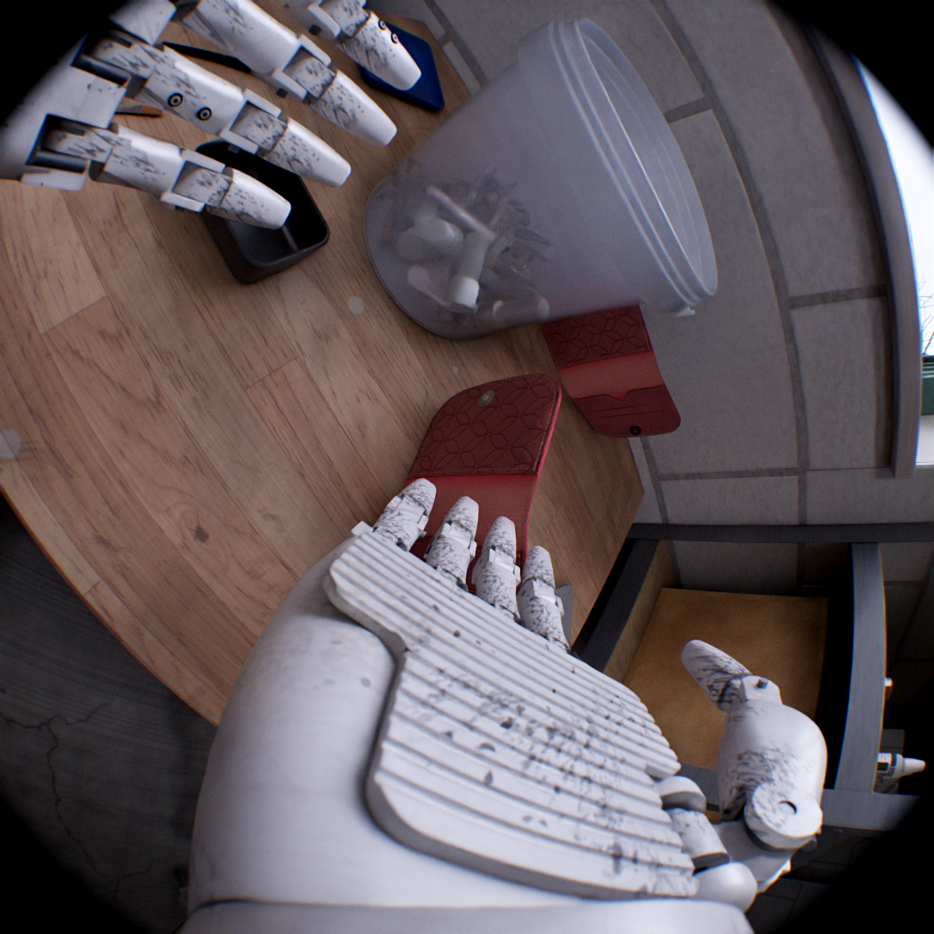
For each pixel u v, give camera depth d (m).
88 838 0.531
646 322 0.458
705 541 0.596
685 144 0.302
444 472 0.267
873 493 0.369
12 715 0.498
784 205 0.280
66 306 0.143
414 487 0.159
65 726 0.593
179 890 0.605
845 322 0.303
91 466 0.156
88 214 0.143
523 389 0.257
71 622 0.662
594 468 0.492
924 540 0.310
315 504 0.246
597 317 0.378
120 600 0.161
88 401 0.155
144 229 0.169
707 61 0.229
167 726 0.785
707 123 0.274
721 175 0.302
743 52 0.202
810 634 0.399
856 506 0.395
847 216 0.243
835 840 0.193
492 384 0.286
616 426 0.469
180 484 0.190
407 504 0.147
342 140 0.259
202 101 0.060
